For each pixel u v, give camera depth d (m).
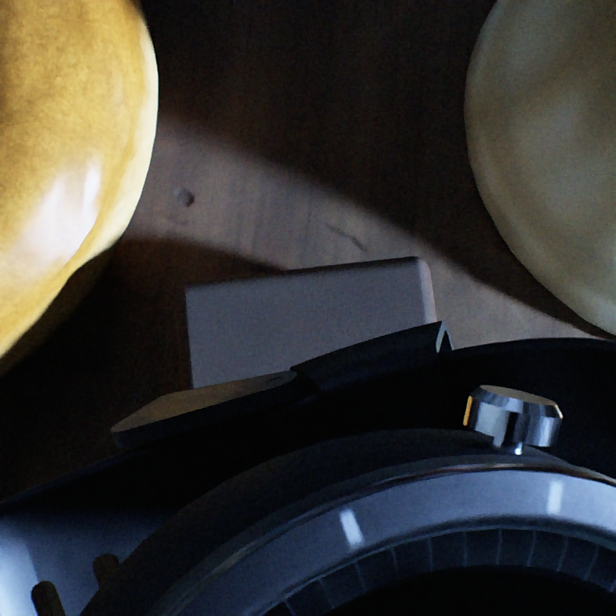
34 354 0.245
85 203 0.220
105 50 0.225
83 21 0.224
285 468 0.085
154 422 0.134
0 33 0.222
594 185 0.232
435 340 0.136
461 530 0.079
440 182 0.252
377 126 0.255
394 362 0.135
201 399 0.136
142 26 0.236
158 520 0.136
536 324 0.244
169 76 0.259
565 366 0.130
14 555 0.131
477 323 0.244
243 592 0.076
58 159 0.217
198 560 0.079
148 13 0.263
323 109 0.257
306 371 0.138
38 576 0.132
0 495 0.237
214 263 0.248
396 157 0.253
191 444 0.136
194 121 0.257
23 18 0.223
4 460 0.239
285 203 0.251
